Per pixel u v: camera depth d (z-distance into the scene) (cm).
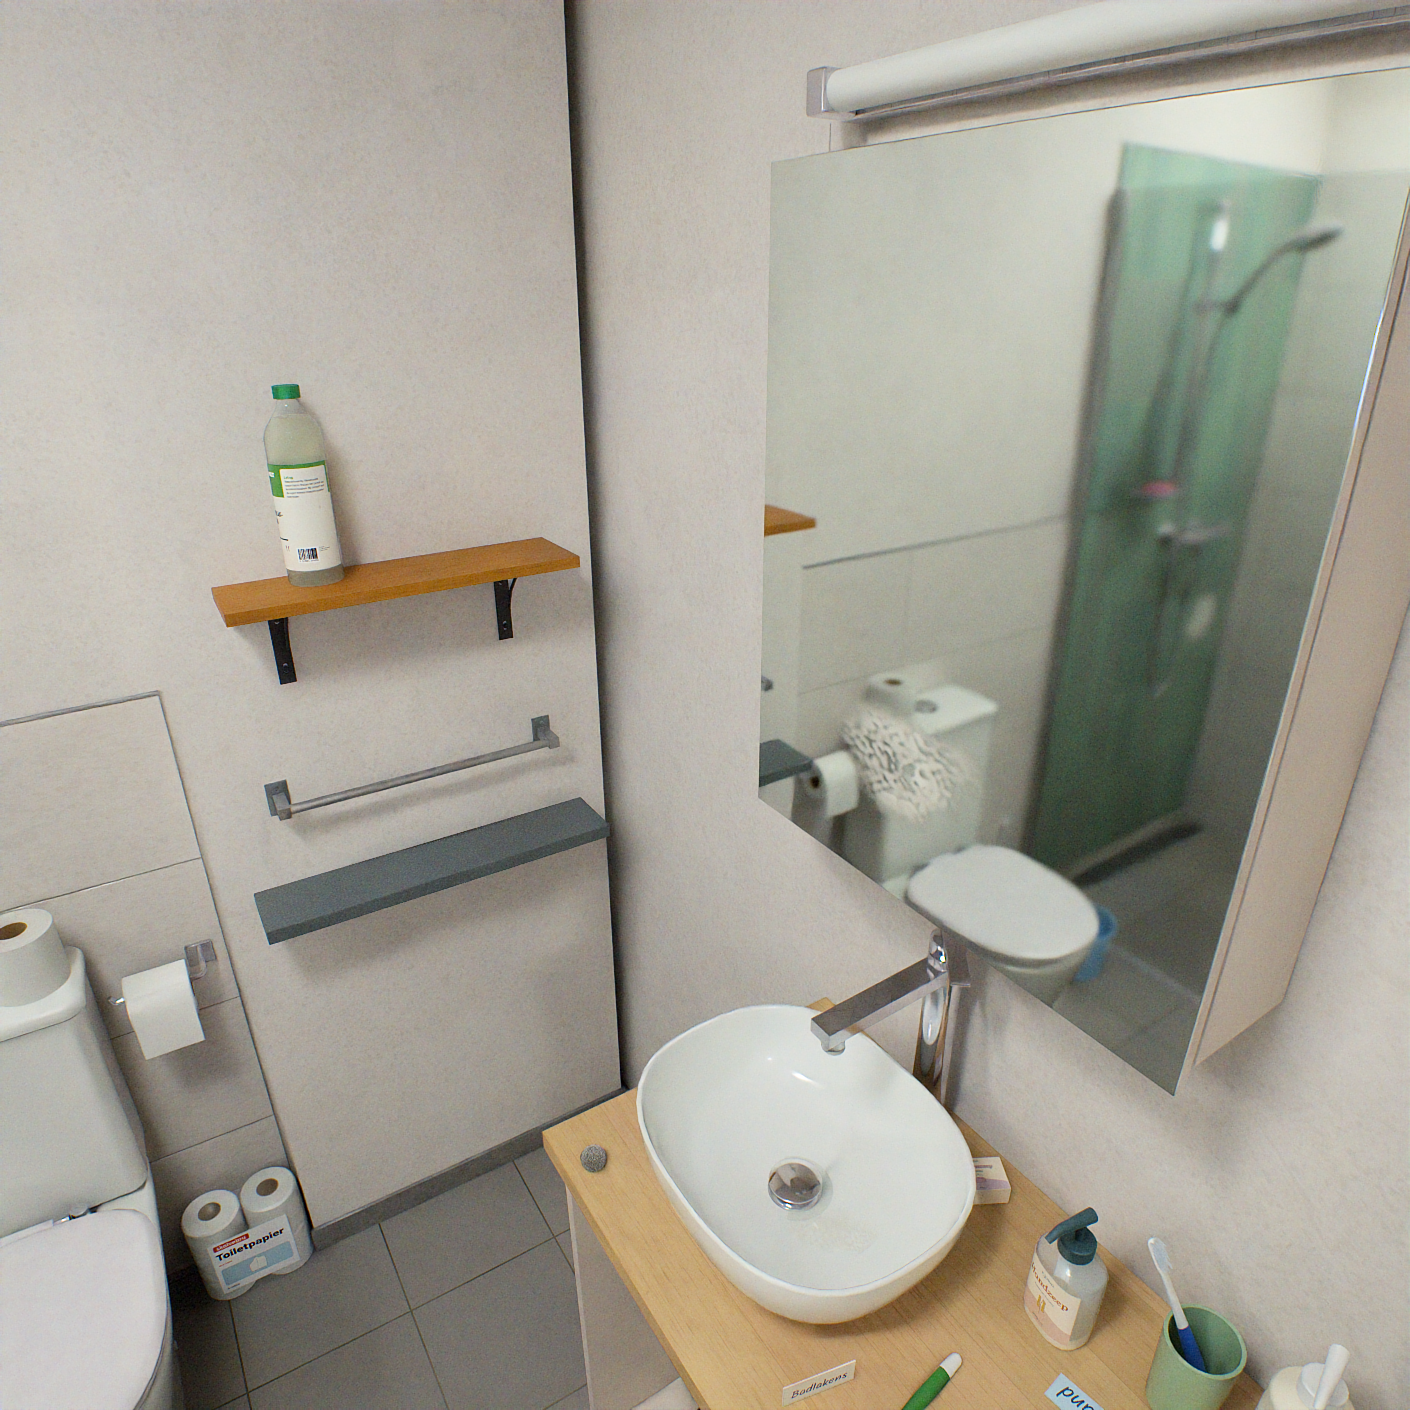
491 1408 157.7
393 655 152.1
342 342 131.8
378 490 141.8
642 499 153.1
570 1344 168.2
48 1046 134.3
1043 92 77.2
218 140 115.4
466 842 167.0
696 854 165.4
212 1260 168.7
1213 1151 86.6
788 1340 92.4
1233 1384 80.0
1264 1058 80.1
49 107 105.1
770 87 105.3
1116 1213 98.9
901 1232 100.5
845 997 135.0
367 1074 177.5
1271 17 56.1
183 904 156.0
